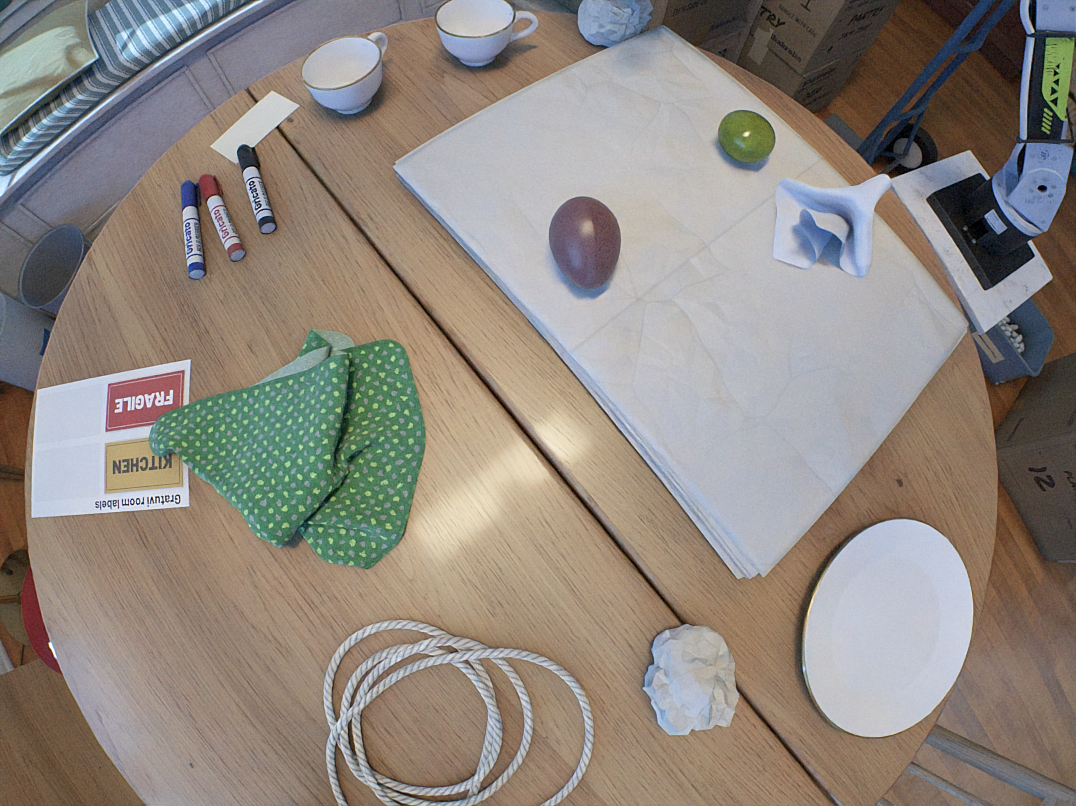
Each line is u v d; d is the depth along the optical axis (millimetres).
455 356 454
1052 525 1114
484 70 521
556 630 412
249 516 384
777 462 424
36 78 744
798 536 412
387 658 394
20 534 1099
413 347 453
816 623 403
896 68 1563
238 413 432
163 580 403
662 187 471
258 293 459
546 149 475
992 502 447
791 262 458
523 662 406
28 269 995
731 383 435
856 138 1448
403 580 415
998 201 458
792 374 440
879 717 388
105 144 989
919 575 422
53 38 750
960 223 517
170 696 382
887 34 1612
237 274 462
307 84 441
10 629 1030
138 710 377
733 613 419
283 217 476
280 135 498
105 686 378
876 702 396
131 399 432
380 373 445
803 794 386
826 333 449
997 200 459
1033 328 1226
